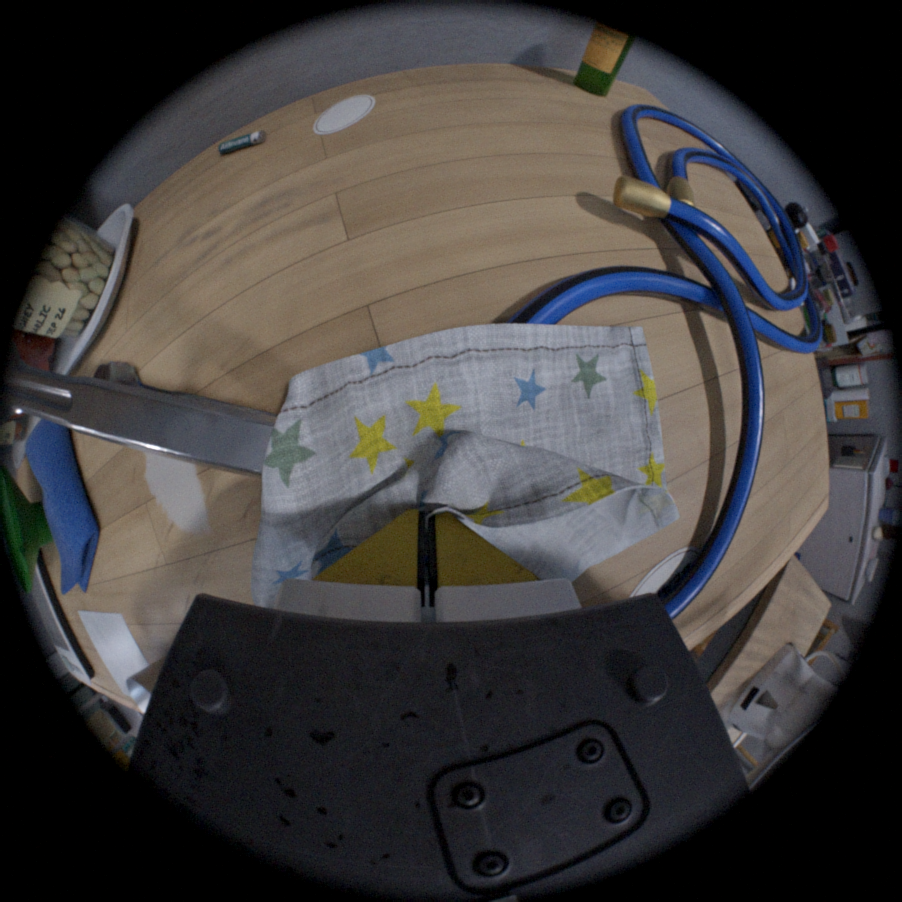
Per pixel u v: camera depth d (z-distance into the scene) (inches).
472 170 4.40
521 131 4.34
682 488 4.74
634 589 4.80
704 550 4.49
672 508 3.81
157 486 4.51
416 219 4.44
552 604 2.21
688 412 4.68
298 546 3.45
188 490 4.54
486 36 2.87
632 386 4.54
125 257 3.86
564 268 4.53
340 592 2.20
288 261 4.41
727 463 4.75
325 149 4.27
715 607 4.91
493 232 4.48
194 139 3.37
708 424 4.71
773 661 6.42
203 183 4.16
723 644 7.70
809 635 6.92
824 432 4.87
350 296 4.48
